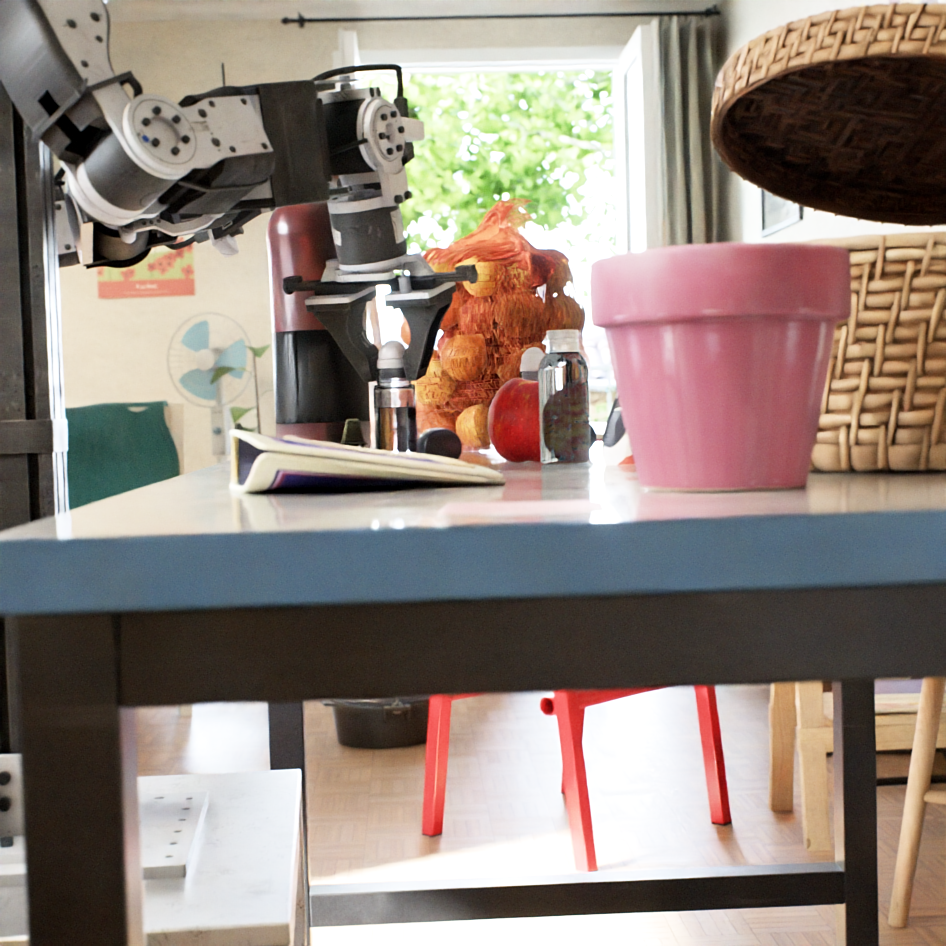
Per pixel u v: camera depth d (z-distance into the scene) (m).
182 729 4.043
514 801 3.213
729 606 0.670
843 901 1.949
